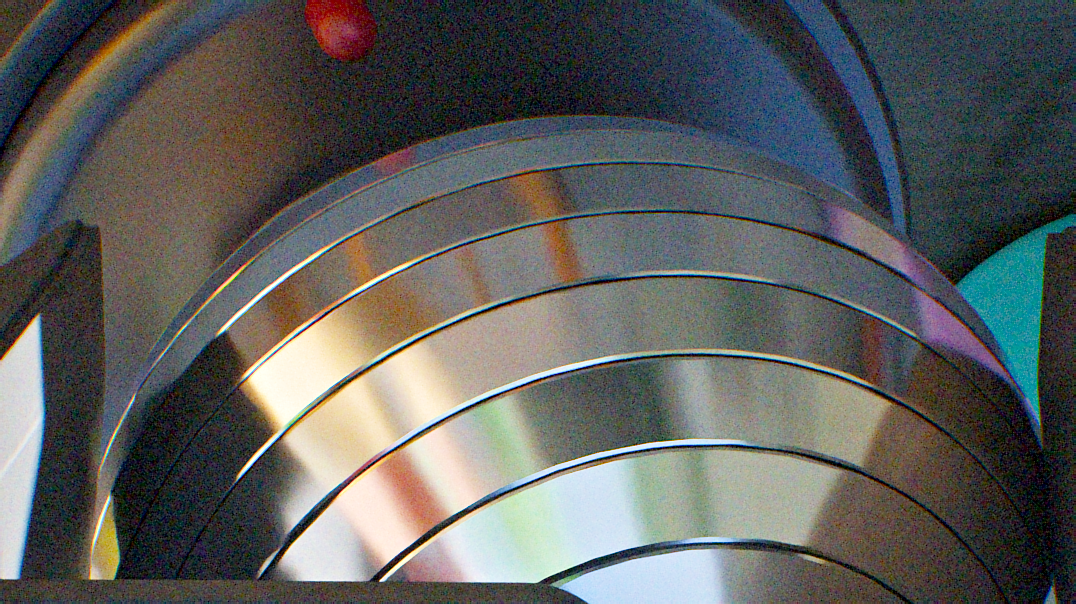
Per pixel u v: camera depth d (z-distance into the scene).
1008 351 0.447
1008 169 0.453
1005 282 0.454
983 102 0.443
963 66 0.437
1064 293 0.222
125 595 0.153
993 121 0.445
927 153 0.450
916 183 0.455
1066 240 0.226
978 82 0.440
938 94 0.441
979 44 0.434
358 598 0.153
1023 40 0.434
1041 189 0.456
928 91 0.441
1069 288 0.220
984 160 0.451
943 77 0.439
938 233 0.463
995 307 0.453
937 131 0.447
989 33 0.433
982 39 0.434
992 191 0.456
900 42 0.434
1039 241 0.454
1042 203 0.458
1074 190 0.456
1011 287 0.452
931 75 0.439
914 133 0.447
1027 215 0.460
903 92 0.441
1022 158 0.451
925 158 0.451
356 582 0.155
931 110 0.444
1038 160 0.452
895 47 0.434
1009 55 0.436
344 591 0.154
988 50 0.435
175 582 0.155
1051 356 0.227
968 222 0.461
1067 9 0.430
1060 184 0.455
